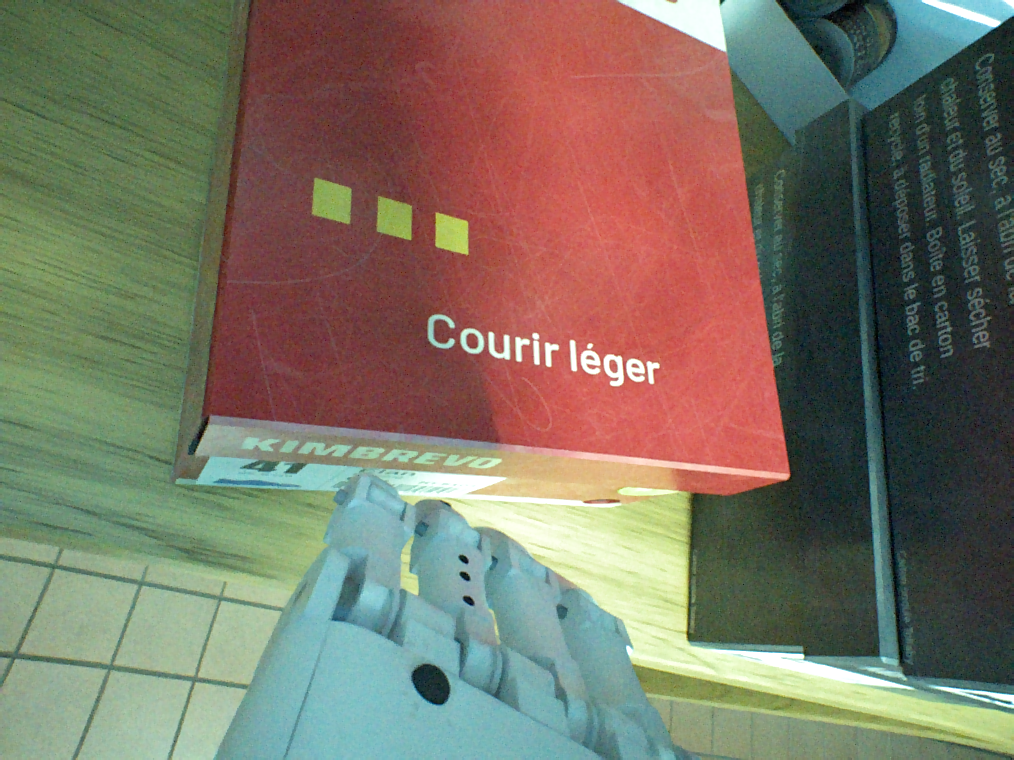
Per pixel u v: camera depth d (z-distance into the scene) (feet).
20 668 2.870
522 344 0.825
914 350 1.129
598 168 0.984
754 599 1.222
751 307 1.059
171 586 3.219
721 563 1.316
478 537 0.511
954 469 1.010
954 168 1.175
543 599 0.486
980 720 1.693
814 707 2.730
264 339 0.671
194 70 1.171
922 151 1.245
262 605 3.384
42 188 1.001
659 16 1.162
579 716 0.375
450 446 0.745
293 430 0.664
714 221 1.077
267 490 1.032
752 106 1.994
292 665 0.286
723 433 0.949
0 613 2.889
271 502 1.030
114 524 0.924
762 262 1.497
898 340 1.162
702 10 1.231
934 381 1.081
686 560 1.390
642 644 1.281
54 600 2.984
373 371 0.718
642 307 0.946
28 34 1.056
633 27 1.119
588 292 0.905
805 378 1.262
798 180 1.462
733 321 1.029
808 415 1.228
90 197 1.029
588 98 1.017
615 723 0.383
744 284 1.067
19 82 1.029
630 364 0.903
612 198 0.981
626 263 0.957
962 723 1.658
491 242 0.849
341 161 0.774
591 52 1.050
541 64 0.987
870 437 1.118
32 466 0.898
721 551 1.326
